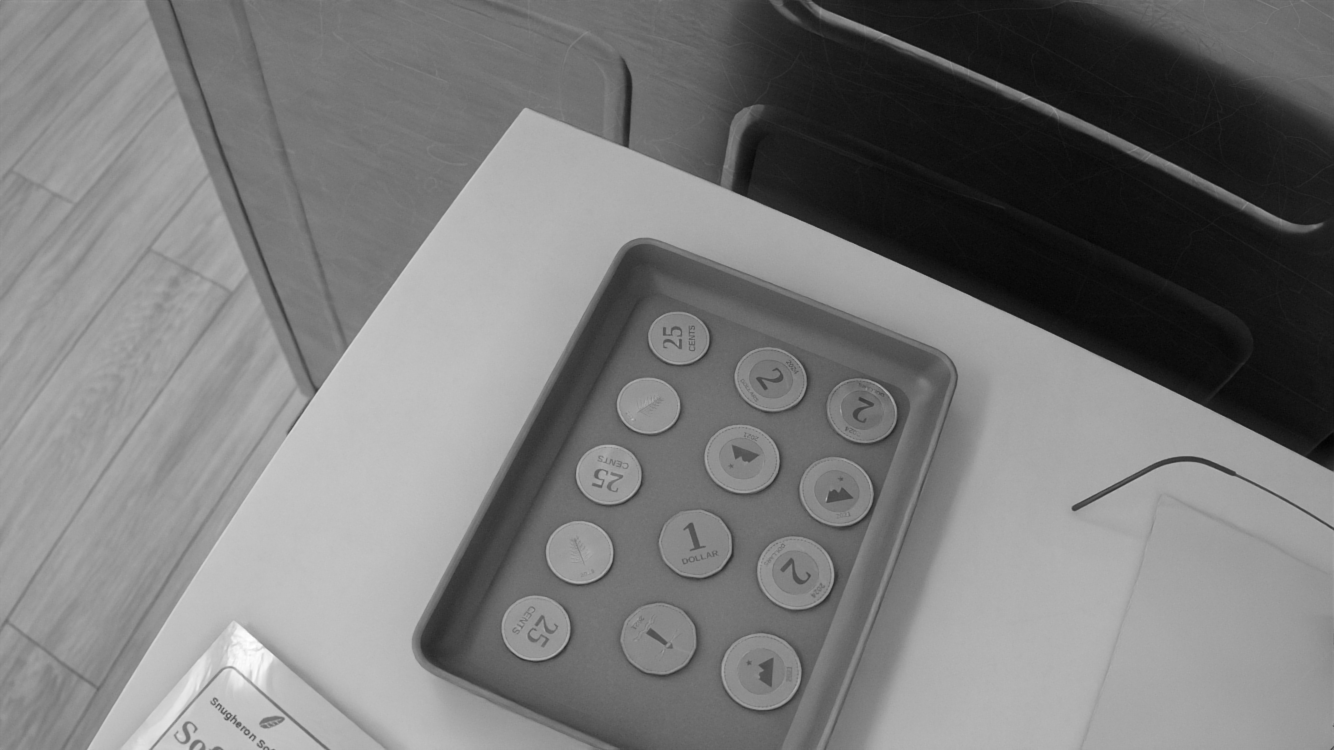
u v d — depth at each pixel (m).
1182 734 0.383
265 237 1.036
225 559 0.401
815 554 0.409
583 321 0.432
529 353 0.449
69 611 1.387
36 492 1.464
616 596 0.400
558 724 0.359
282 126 0.851
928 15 0.497
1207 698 0.390
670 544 0.408
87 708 1.329
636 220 0.483
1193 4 0.419
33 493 1.463
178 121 1.794
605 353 0.446
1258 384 0.580
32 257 1.652
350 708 0.378
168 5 0.777
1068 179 0.536
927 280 0.476
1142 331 0.596
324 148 0.849
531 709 0.373
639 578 0.404
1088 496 0.432
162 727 0.360
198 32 0.792
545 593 0.399
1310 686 0.392
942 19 0.495
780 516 0.418
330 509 0.413
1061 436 0.444
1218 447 0.445
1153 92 0.467
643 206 0.486
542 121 0.506
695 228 0.482
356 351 0.446
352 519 0.412
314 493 0.416
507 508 0.409
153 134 1.779
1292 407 0.579
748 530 0.414
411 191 0.843
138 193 1.719
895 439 0.435
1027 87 0.503
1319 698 0.390
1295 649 0.400
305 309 1.133
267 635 0.389
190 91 0.868
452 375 0.443
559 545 0.406
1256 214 0.487
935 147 0.564
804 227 0.486
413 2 0.657
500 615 0.394
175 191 1.723
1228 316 0.550
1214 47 0.430
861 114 0.570
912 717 0.387
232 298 1.633
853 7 0.514
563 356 0.424
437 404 0.437
